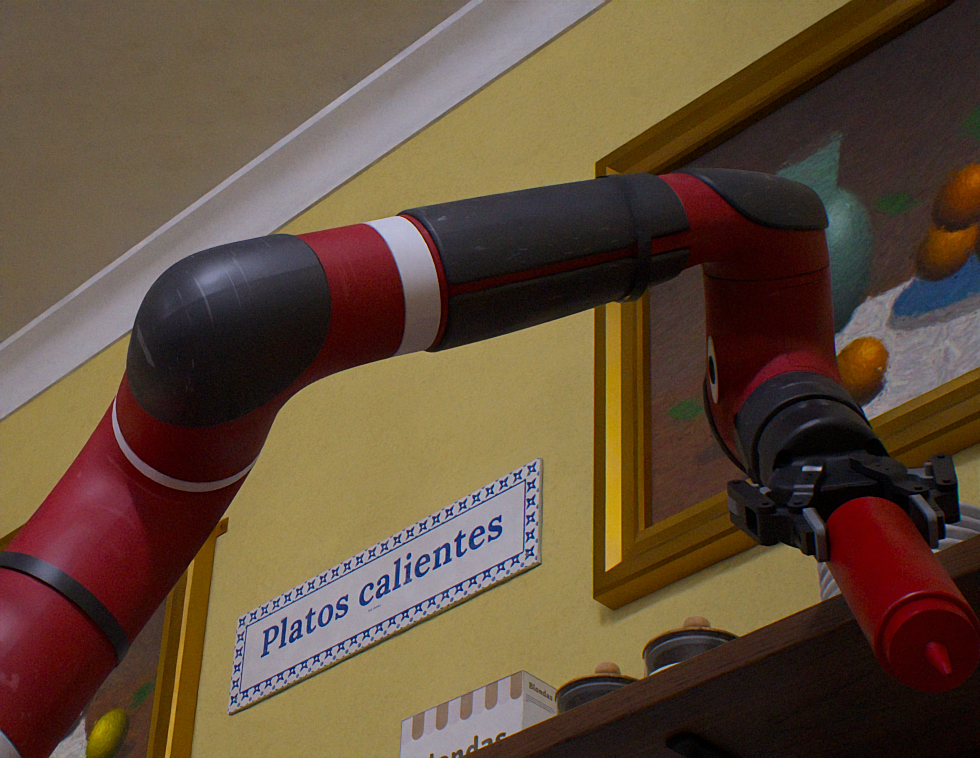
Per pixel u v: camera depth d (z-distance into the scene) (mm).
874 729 1850
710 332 1640
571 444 2493
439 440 2691
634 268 1547
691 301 2427
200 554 2957
